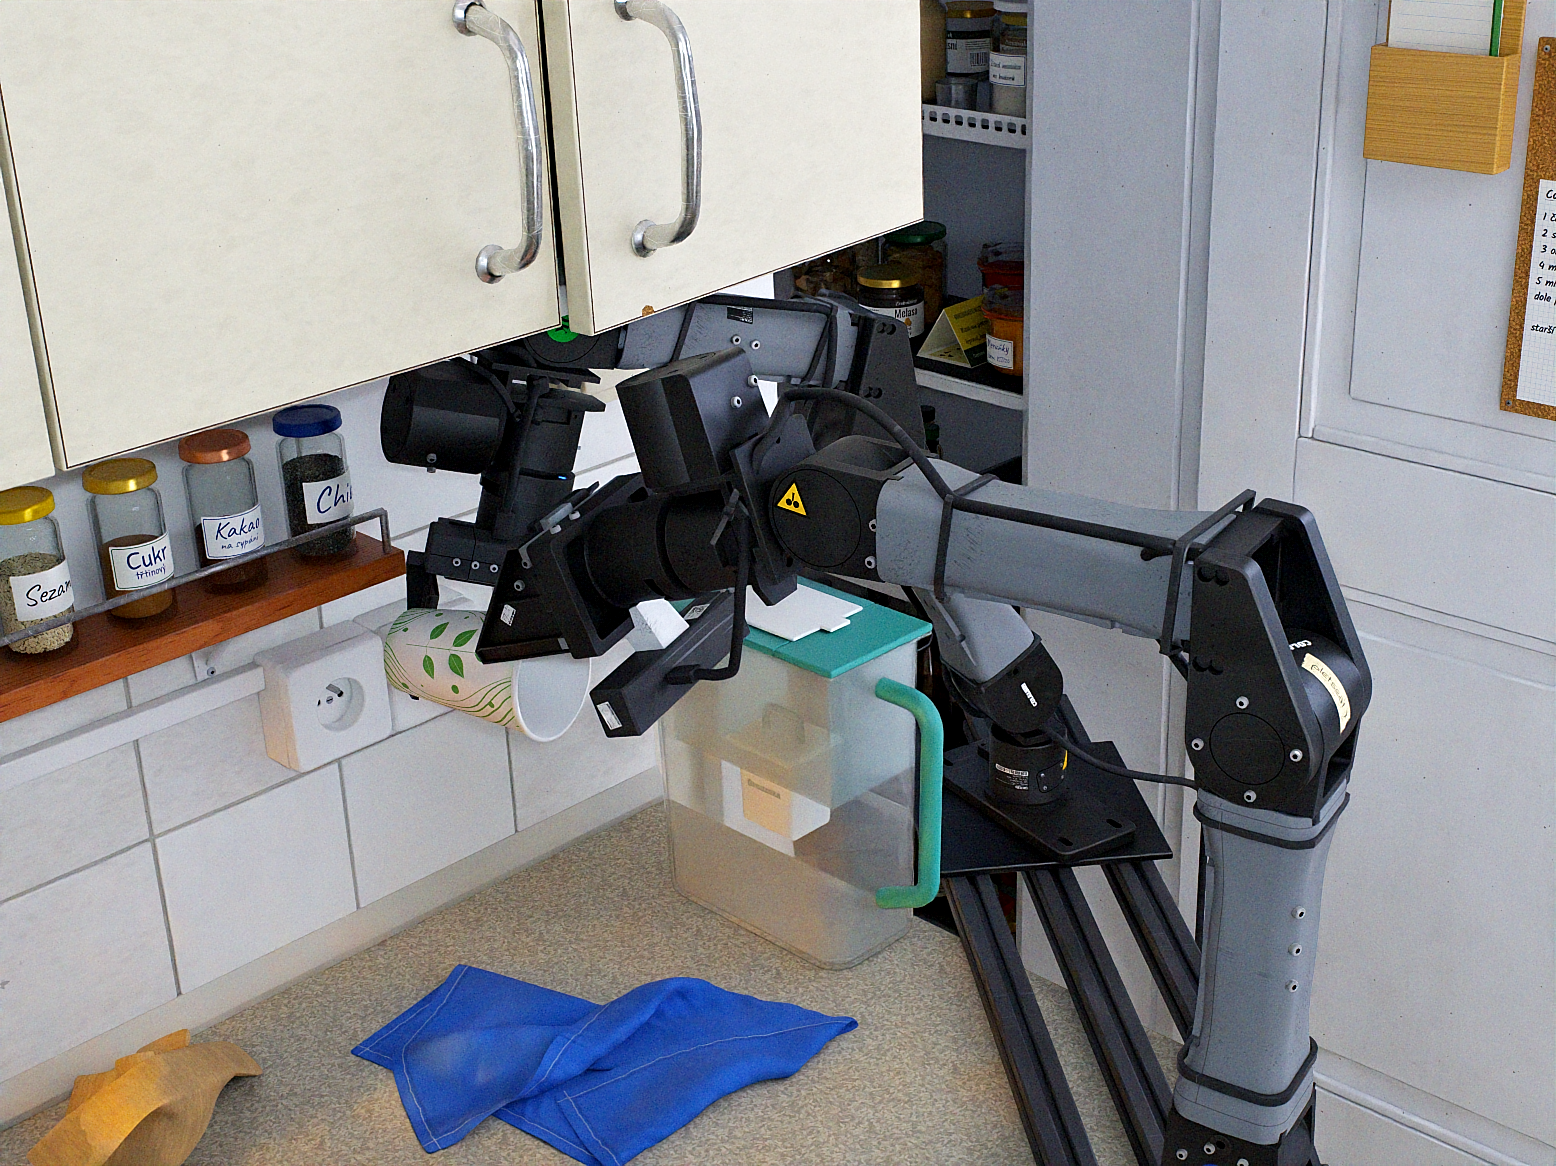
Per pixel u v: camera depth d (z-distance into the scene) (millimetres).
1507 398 2012
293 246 1022
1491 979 2239
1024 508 1031
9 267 922
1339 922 2353
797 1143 1369
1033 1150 1345
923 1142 1366
